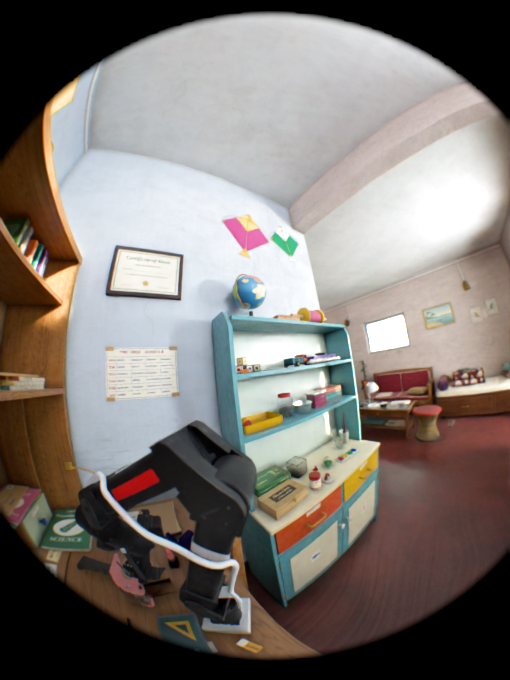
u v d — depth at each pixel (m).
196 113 0.595
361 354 4.070
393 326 3.504
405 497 0.949
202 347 0.814
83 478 0.384
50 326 0.408
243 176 1.125
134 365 0.622
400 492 1.027
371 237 1.967
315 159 1.010
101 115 0.358
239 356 0.897
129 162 0.696
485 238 1.605
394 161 0.761
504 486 0.449
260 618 0.107
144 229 0.733
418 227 1.698
